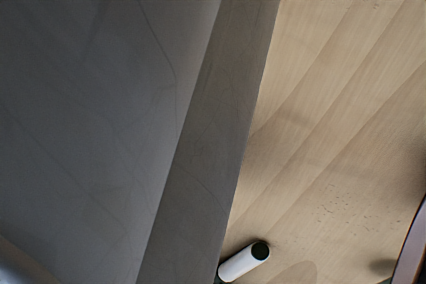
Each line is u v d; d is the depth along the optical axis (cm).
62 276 8.4
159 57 9.6
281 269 90.9
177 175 34.5
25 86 7.8
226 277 91.9
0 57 7.5
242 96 37.8
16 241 7.8
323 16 52.1
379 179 67.4
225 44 36.9
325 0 50.7
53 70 8.0
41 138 8.0
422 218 66.3
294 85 59.7
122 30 8.8
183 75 10.4
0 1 7.5
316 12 52.0
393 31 51.2
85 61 8.4
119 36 8.7
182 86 10.6
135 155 9.4
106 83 8.6
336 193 71.8
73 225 8.4
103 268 9.1
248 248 85.6
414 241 67.0
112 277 9.3
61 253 8.3
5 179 7.6
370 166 66.1
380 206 71.3
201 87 35.7
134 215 9.6
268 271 92.6
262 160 70.9
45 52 8.0
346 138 63.6
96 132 8.6
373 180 67.9
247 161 71.9
